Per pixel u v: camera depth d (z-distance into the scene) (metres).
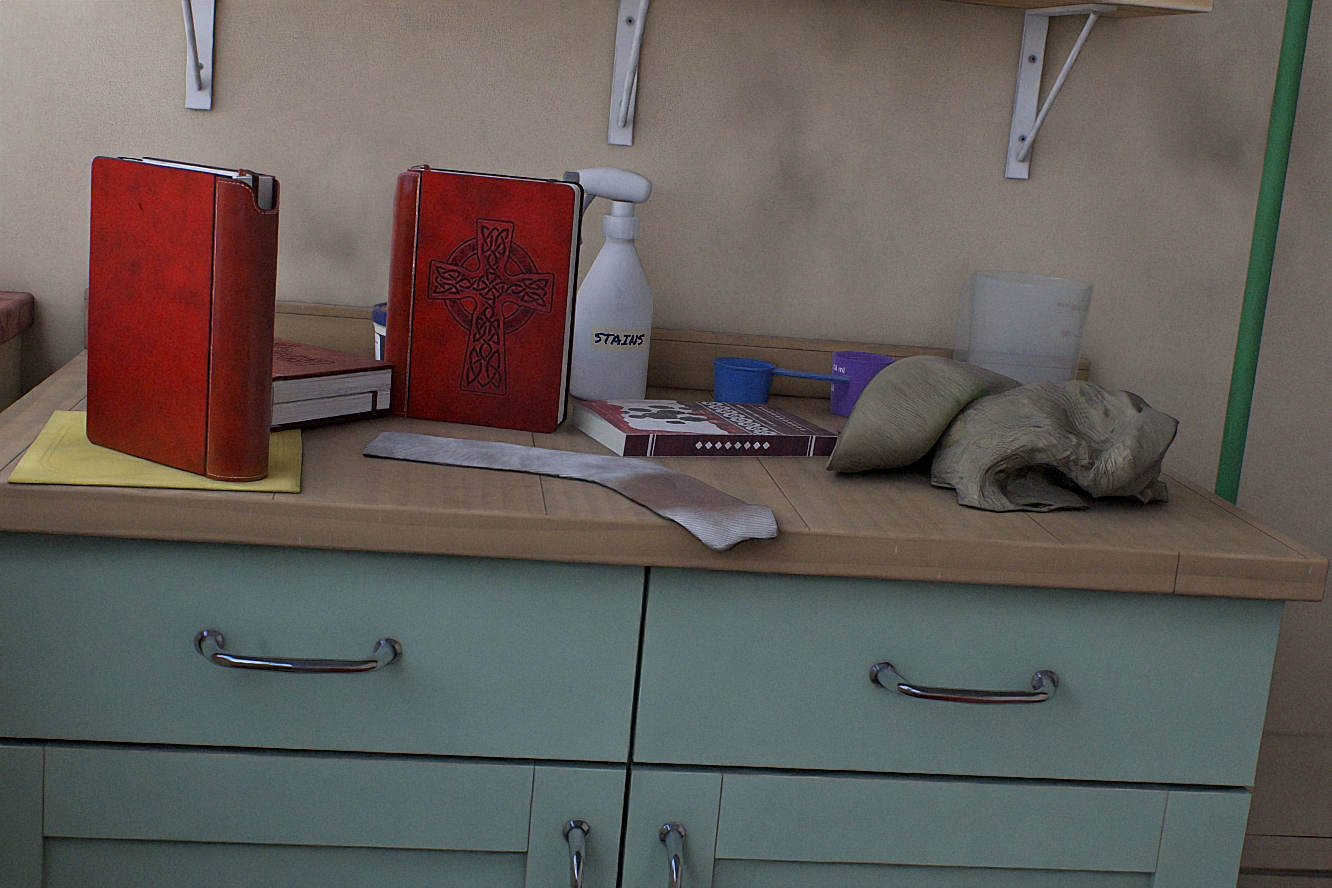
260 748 1.280
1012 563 1.262
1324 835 1.972
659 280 1.750
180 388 1.223
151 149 1.669
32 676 1.235
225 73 1.661
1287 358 1.843
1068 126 1.763
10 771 1.248
